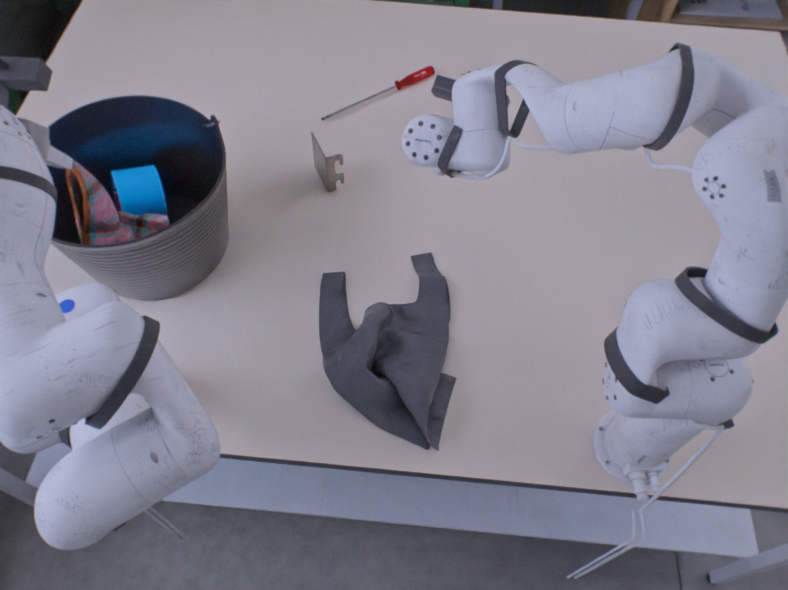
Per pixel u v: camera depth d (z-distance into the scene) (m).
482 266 1.233
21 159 0.608
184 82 1.485
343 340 1.137
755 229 0.622
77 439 0.677
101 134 1.160
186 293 1.183
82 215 1.086
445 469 1.022
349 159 1.371
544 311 1.183
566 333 1.160
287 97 1.468
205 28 1.591
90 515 0.577
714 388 0.777
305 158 1.369
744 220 0.623
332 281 1.191
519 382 1.106
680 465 1.036
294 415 1.063
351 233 1.267
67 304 0.804
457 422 1.064
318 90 1.483
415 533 1.729
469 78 0.858
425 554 1.701
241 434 1.044
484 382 1.104
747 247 0.646
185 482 0.616
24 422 0.534
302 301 1.180
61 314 0.594
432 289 1.177
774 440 1.063
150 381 0.566
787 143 0.634
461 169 0.908
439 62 1.547
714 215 0.655
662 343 0.714
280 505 1.539
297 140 1.397
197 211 1.005
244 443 1.036
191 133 1.168
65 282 1.188
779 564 1.400
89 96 1.452
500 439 1.051
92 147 1.164
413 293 1.196
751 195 0.605
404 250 1.248
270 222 1.276
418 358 1.086
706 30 1.641
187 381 1.090
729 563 1.711
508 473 1.022
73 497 0.573
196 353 1.119
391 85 1.499
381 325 1.110
